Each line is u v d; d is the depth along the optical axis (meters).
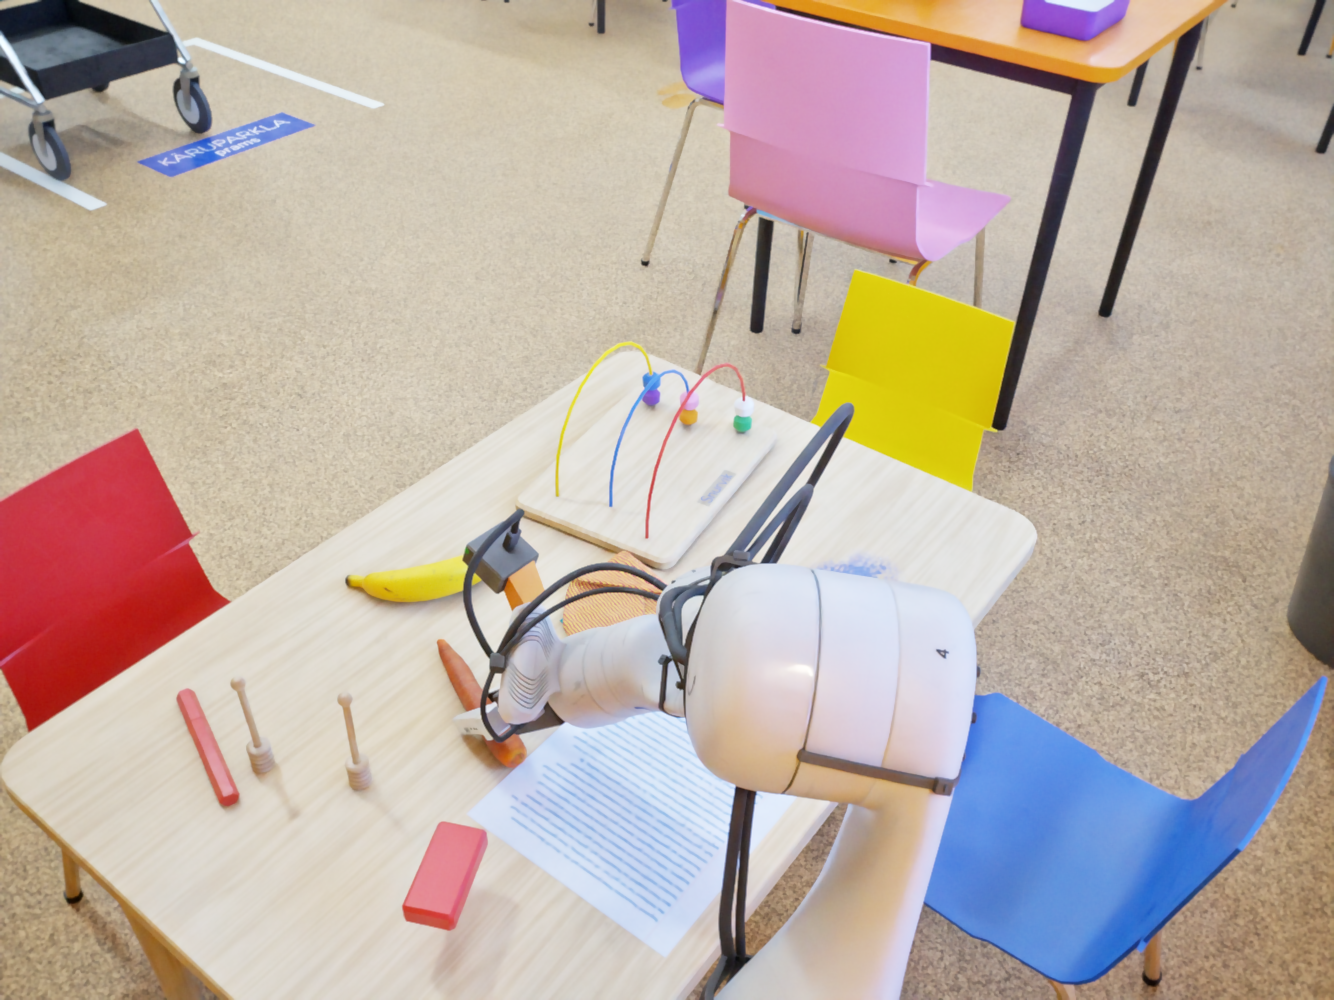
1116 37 1.965
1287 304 2.795
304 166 3.241
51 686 1.278
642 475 1.320
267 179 3.168
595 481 1.309
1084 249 2.990
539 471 1.346
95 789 0.985
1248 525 2.135
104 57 3.072
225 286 2.705
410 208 3.055
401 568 1.211
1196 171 3.406
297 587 1.184
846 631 0.434
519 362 2.490
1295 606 1.902
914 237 1.885
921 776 0.433
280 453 2.215
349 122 3.499
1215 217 3.164
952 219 2.069
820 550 1.253
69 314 2.587
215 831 0.957
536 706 0.858
